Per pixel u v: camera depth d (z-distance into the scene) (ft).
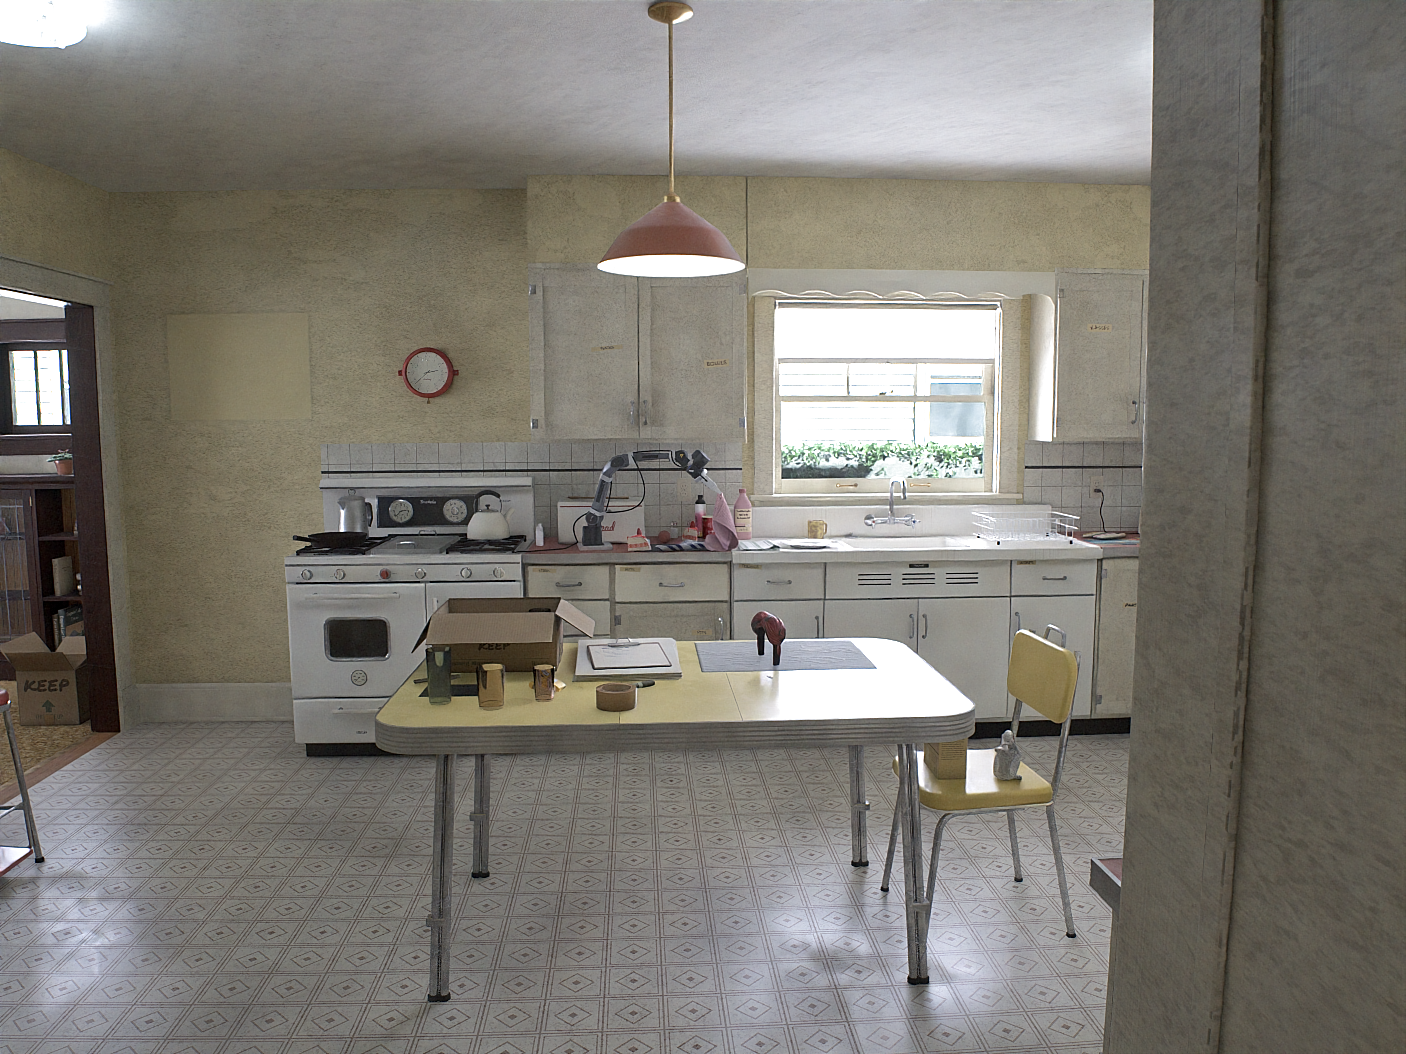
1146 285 15.699
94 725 15.820
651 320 15.313
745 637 14.876
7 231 12.933
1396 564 1.327
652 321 15.315
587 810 12.785
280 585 16.400
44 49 9.435
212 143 12.984
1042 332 16.208
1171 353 1.910
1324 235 1.460
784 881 10.781
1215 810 1.729
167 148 13.153
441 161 14.199
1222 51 1.706
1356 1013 1.392
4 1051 7.612
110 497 15.553
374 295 16.005
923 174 15.106
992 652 15.137
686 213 8.897
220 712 16.500
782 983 8.792
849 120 12.339
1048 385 16.007
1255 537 1.640
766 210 15.294
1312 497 1.502
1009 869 10.999
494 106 11.698
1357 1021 1.389
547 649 9.720
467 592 14.355
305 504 16.287
